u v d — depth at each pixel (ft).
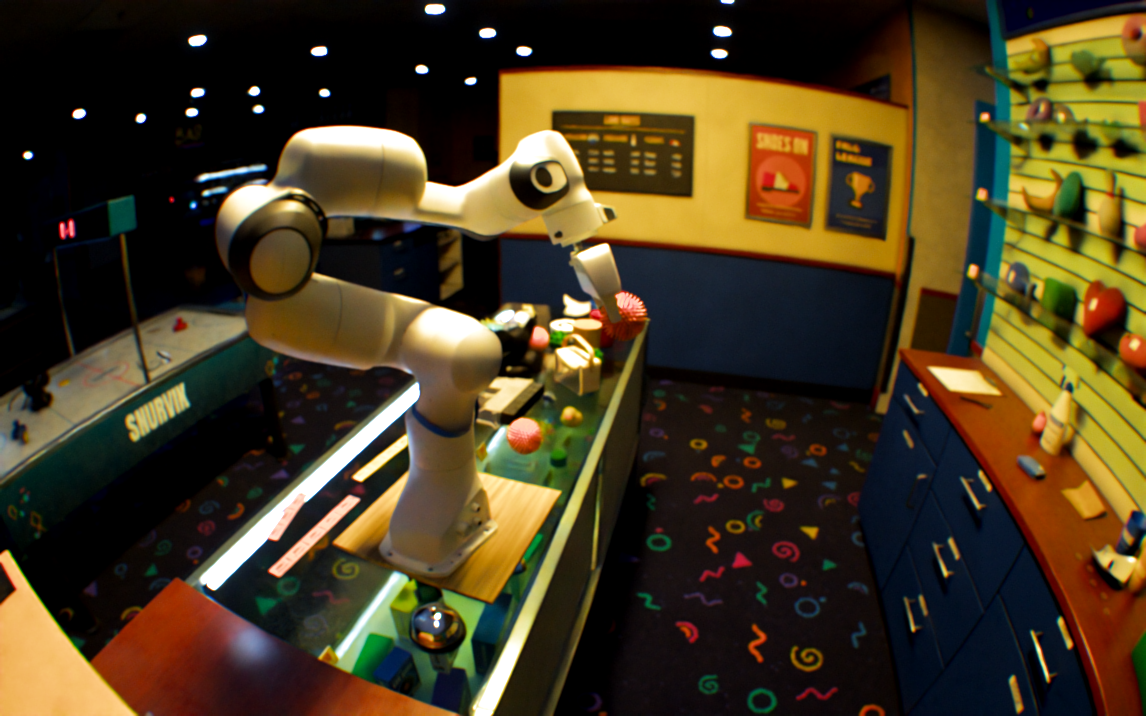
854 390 11.108
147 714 1.361
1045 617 2.010
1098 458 2.799
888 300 10.182
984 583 3.049
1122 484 2.331
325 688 1.837
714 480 8.561
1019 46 3.682
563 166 2.608
